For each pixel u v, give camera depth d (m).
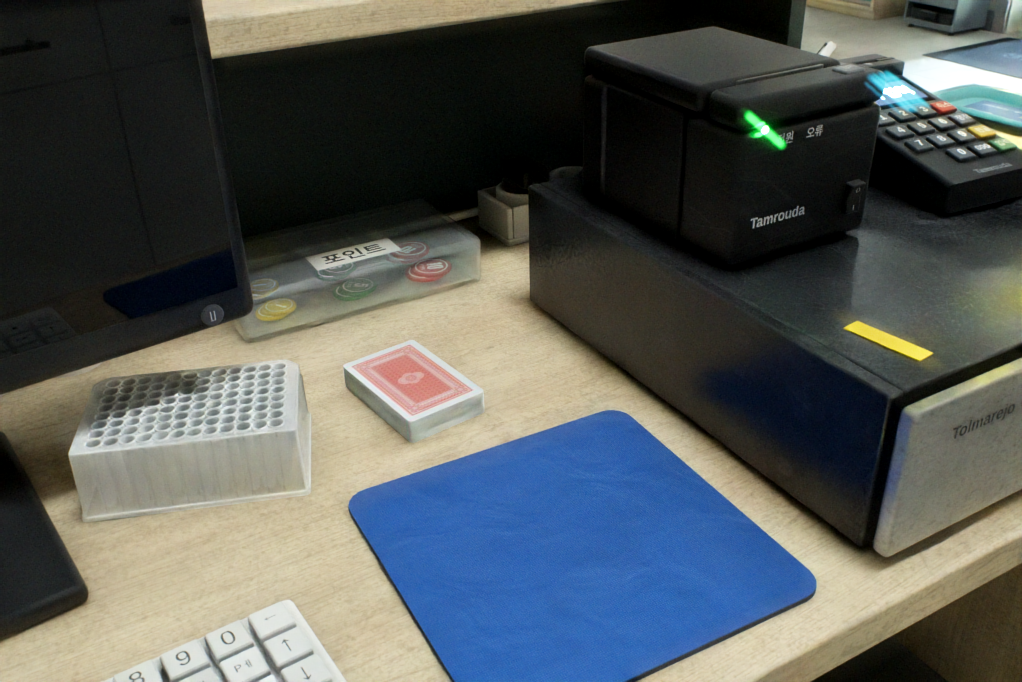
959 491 0.511
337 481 0.582
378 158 0.884
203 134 0.520
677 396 0.625
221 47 0.602
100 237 0.508
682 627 0.471
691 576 0.501
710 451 0.600
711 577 0.500
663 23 0.980
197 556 0.528
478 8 0.677
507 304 0.775
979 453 0.504
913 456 0.472
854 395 0.488
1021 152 0.682
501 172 0.957
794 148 0.569
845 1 5.226
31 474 0.594
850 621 0.478
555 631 0.470
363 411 0.647
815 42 4.725
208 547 0.534
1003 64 4.281
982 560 0.520
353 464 0.596
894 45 4.639
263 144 0.825
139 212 0.515
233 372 0.611
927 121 0.704
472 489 0.566
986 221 0.647
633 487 0.565
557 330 0.737
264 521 0.552
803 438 0.530
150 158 0.508
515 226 0.865
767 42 0.651
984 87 1.230
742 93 0.547
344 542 0.535
